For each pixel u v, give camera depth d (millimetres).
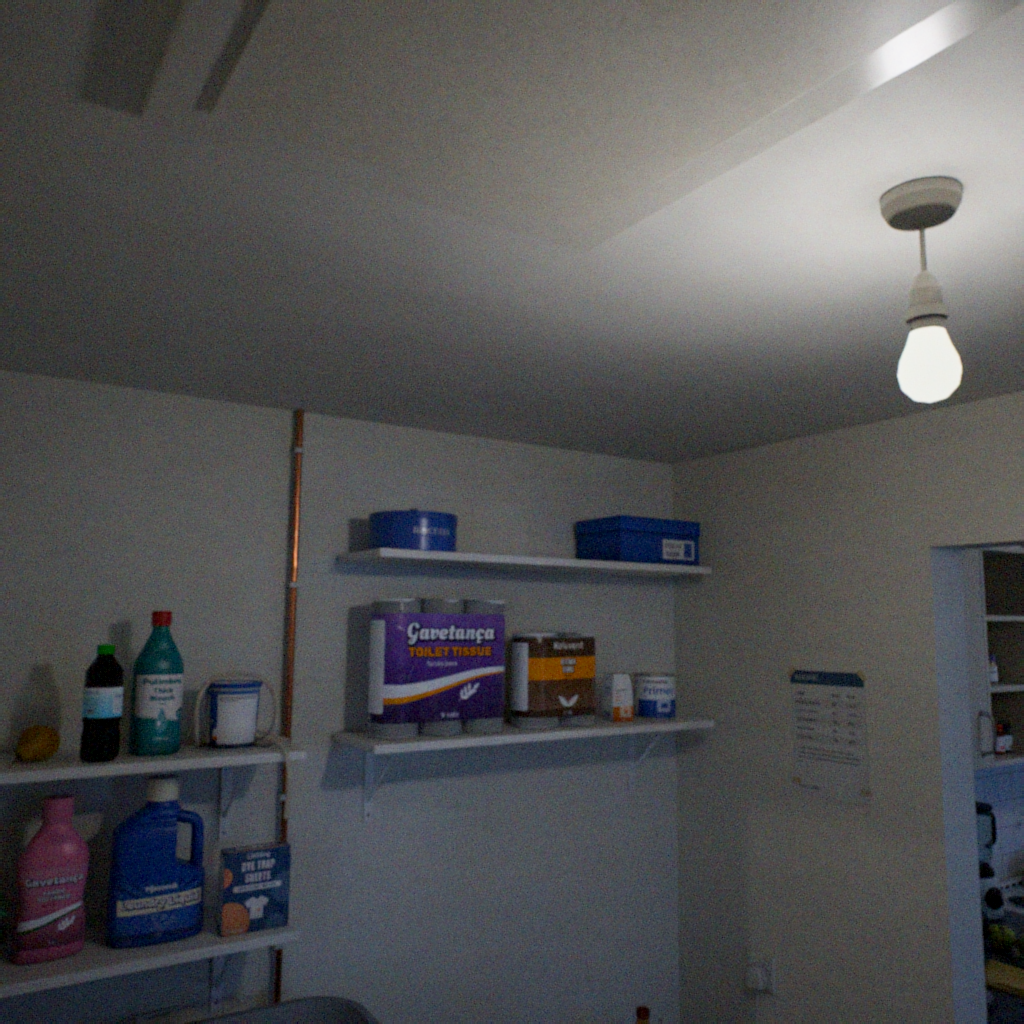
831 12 646
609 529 2219
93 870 1662
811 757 2103
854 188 942
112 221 1037
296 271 1181
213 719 1661
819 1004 2035
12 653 1625
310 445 1984
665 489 2569
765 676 2240
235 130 816
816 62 704
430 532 1884
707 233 1054
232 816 1811
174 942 1569
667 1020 2377
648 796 2419
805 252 1106
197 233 1067
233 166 908
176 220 1033
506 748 2186
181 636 1791
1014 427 1757
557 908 2221
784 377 1667
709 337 1438
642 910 2368
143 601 1758
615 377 1677
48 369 1658
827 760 2065
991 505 1784
